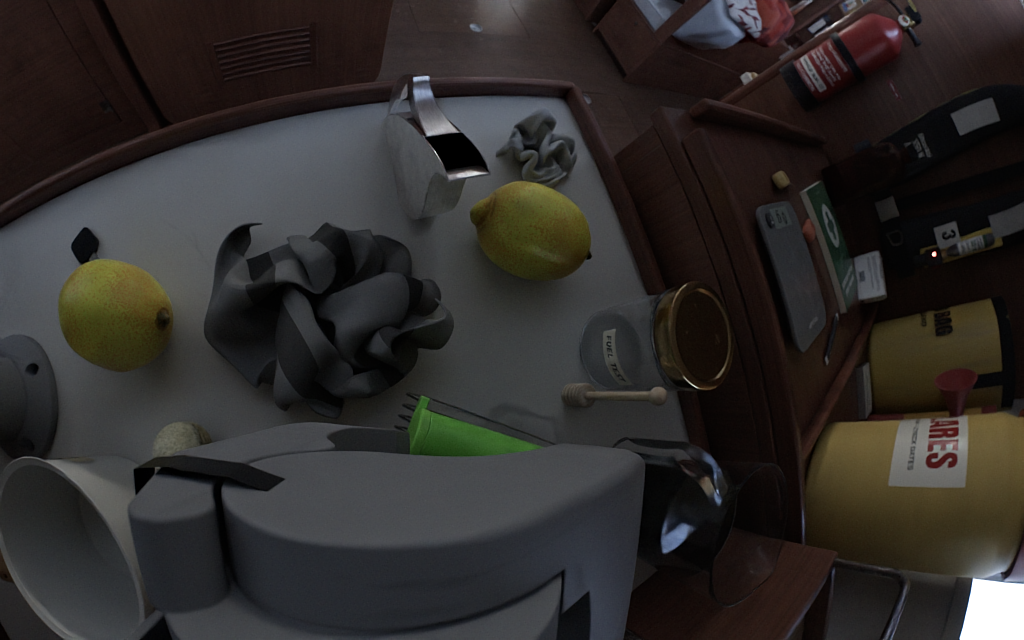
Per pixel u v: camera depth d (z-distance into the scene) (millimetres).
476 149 193
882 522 197
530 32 1609
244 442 61
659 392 208
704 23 1239
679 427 352
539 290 314
